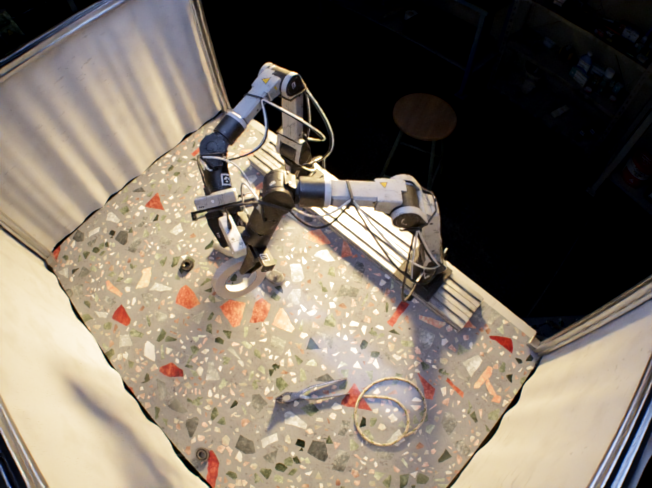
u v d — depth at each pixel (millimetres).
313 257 1202
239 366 1046
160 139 1349
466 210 2337
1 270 781
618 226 2280
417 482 895
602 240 2232
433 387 1015
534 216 2317
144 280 1167
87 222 1271
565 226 2282
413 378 1028
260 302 1135
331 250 1212
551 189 2416
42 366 655
